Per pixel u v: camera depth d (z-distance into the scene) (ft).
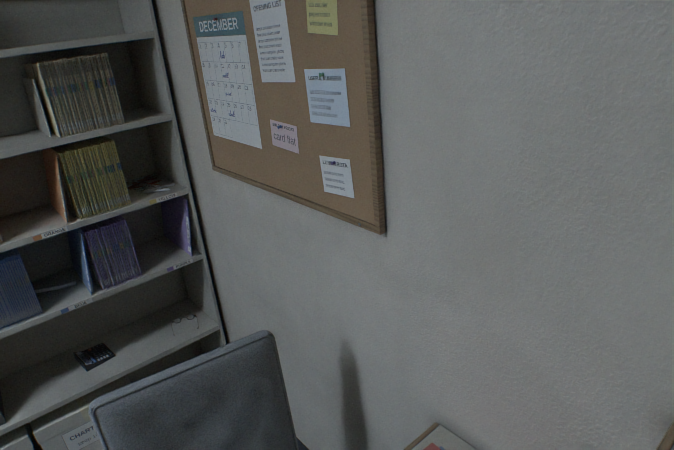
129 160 6.481
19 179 5.669
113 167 5.409
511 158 2.434
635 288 2.141
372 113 3.031
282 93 3.773
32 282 6.046
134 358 6.305
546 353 2.658
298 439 6.201
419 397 3.764
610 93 1.957
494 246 2.705
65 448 5.866
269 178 4.391
